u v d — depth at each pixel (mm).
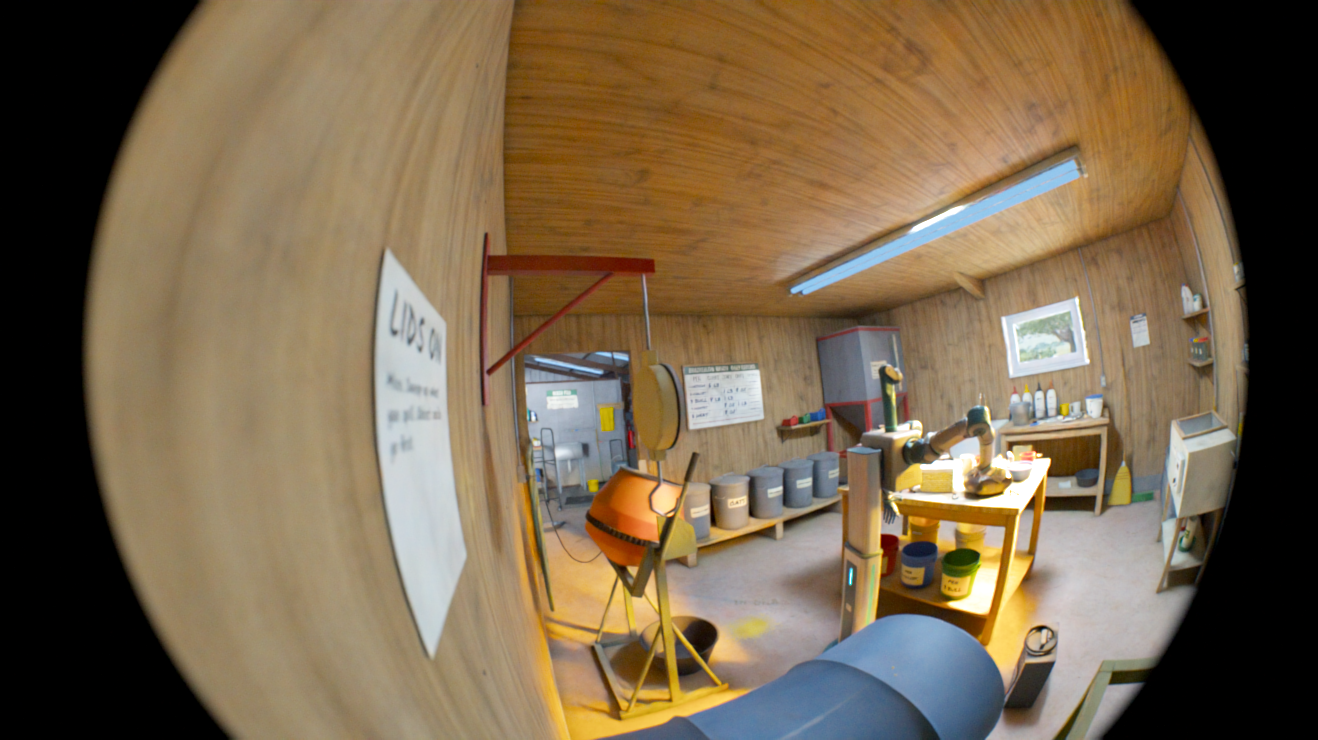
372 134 136
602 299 2970
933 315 3622
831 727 268
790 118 1015
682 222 1768
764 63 779
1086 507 1438
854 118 980
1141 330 1122
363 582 112
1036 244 1871
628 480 1579
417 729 84
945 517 1390
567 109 919
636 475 1588
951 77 674
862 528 1283
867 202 1576
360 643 84
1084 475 1603
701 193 1503
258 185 55
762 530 3496
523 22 572
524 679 492
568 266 853
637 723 1068
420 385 272
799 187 1465
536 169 1196
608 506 1506
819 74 800
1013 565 1248
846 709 294
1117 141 463
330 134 93
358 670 71
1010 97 643
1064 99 494
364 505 138
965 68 613
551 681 1110
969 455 1689
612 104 927
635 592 1307
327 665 54
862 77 782
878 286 3151
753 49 729
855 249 2213
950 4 407
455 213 418
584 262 870
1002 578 978
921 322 3795
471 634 273
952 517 1350
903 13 502
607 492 1578
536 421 6492
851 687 338
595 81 823
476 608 332
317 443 103
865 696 308
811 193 1515
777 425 3987
